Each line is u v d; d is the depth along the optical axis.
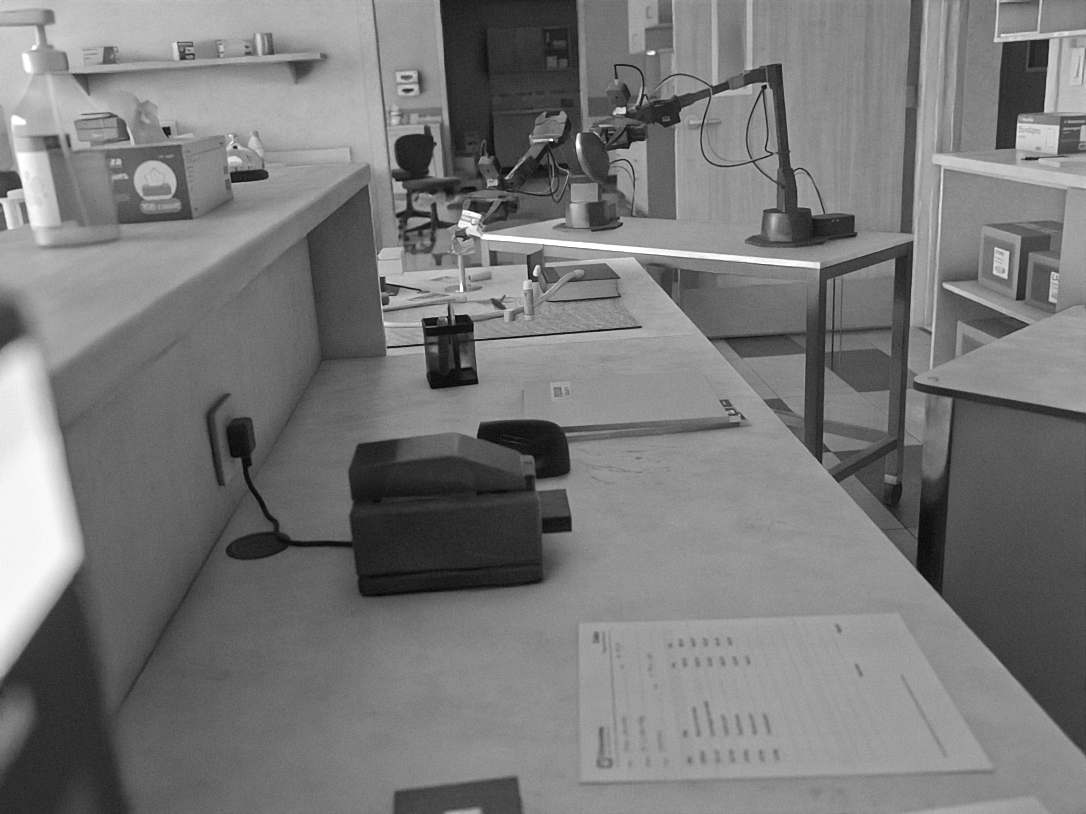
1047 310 3.015
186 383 1.047
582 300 2.211
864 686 0.781
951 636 0.843
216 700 0.815
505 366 1.740
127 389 0.882
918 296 4.807
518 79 15.001
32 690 0.163
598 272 2.279
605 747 0.727
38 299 0.646
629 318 2.018
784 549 1.014
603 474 1.236
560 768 0.709
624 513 1.121
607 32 11.957
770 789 0.676
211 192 1.146
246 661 0.869
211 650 0.890
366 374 1.742
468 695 0.801
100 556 0.799
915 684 0.779
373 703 0.798
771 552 1.010
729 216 4.673
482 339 1.924
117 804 0.197
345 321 1.835
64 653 0.178
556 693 0.797
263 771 0.725
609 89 2.486
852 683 0.785
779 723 0.742
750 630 0.869
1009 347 1.173
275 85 4.636
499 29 14.508
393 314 2.184
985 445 1.041
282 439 1.433
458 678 0.825
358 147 4.736
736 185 4.633
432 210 8.666
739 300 4.788
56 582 0.177
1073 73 3.377
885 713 0.747
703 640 0.858
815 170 4.622
